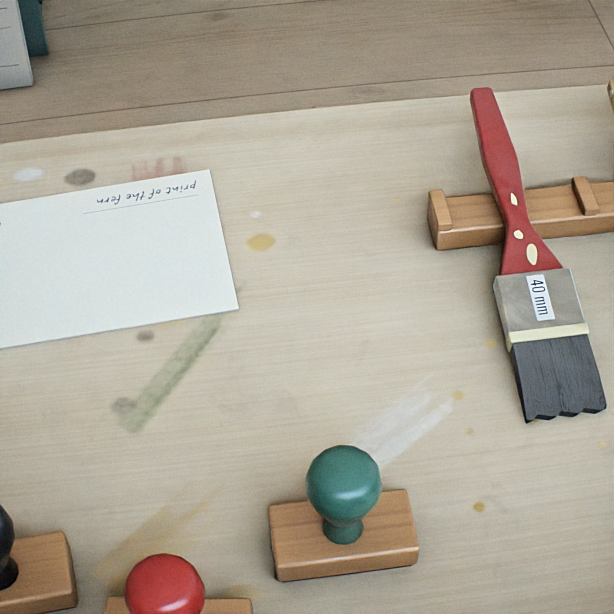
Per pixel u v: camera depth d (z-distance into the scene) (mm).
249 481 530
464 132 679
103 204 645
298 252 620
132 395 562
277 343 581
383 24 1973
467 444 540
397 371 568
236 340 583
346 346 579
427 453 537
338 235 627
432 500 521
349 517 453
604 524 510
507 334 568
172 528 514
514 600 487
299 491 526
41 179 661
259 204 643
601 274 606
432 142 673
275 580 497
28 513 520
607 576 493
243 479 531
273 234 629
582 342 562
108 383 567
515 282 578
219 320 591
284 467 534
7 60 1847
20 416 555
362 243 623
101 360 576
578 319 567
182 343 582
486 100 639
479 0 2017
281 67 1901
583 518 512
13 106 1857
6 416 555
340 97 1849
